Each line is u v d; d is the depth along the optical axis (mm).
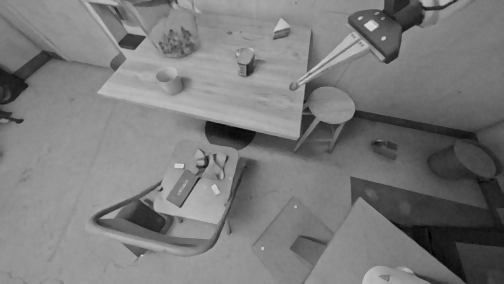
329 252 429
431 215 1114
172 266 1005
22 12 1452
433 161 1245
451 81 1011
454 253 723
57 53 1854
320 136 1416
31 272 999
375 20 276
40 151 1381
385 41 256
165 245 404
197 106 665
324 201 1169
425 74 1015
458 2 221
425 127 1388
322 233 1067
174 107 664
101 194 1210
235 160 850
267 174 1266
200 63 788
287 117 635
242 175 1083
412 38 871
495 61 865
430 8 230
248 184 1232
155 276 983
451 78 996
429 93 1116
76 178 1269
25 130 1481
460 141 1149
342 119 968
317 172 1268
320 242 1044
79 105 1609
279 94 690
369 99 1289
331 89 1081
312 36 992
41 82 1765
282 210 1135
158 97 690
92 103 1619
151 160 1331
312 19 915
